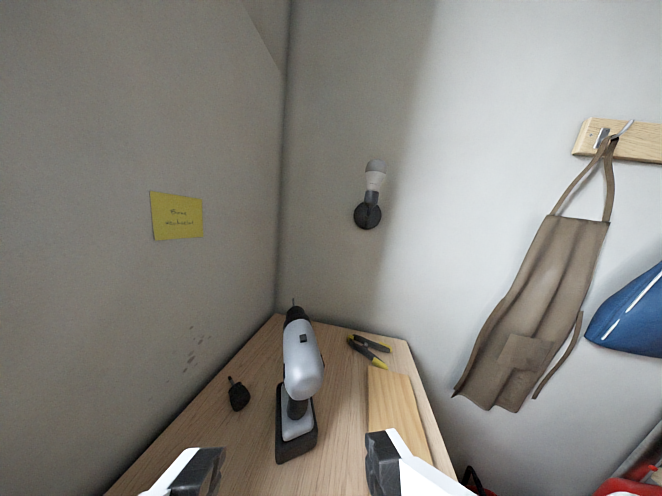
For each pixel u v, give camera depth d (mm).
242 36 320
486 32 410
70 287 167
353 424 322
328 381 401
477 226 504
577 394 571
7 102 123
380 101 472
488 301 546
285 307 658
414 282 567
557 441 621
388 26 434
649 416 553
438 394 647
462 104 447
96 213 177
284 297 649
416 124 471
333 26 450
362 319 623
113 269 197
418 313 588
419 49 435
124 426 229
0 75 118
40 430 159
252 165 409
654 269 420
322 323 617
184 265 282
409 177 502
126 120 188
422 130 472
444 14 413
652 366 518
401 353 524
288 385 209
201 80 261
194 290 308
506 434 644
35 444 156
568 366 555
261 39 369
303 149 526
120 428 224
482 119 448
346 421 325
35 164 138
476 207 494
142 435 253
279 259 618
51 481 169
